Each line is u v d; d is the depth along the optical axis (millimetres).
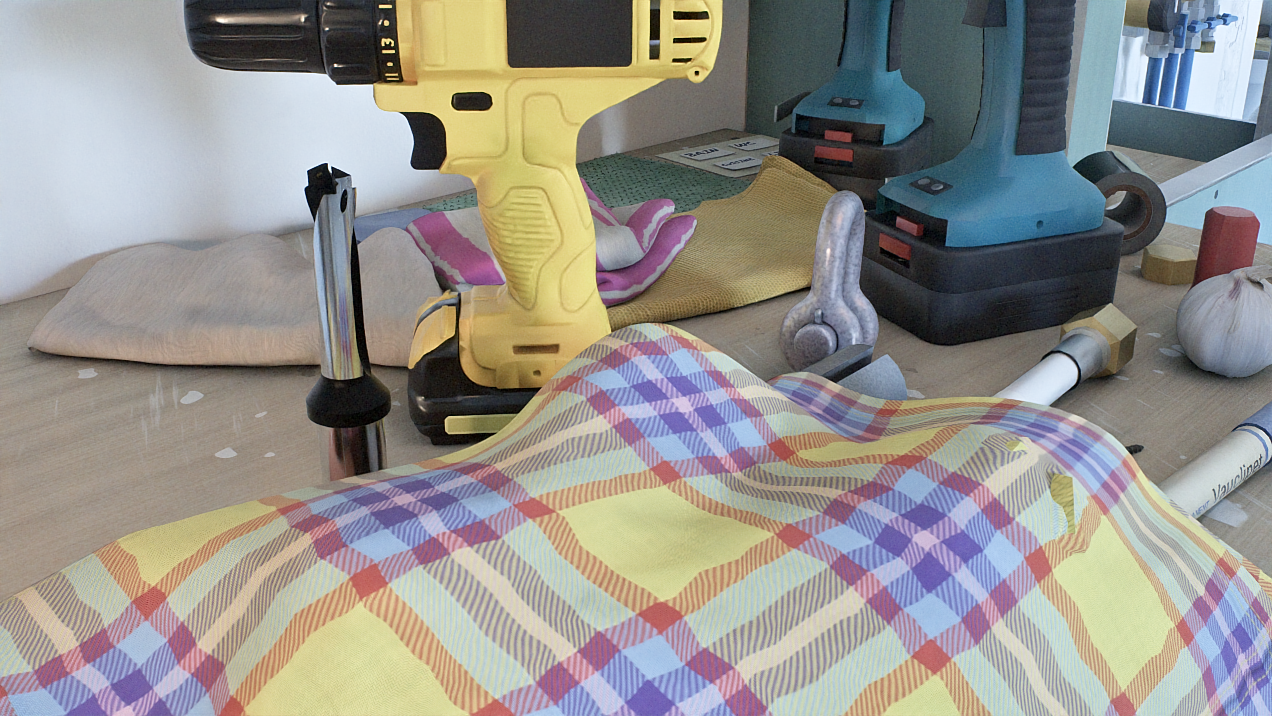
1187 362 559
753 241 679
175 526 326
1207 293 537
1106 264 598
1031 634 307
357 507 307
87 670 297
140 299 587
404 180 779
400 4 419
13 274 617
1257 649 366
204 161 677
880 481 327
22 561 397
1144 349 573
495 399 472
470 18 419
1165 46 1411
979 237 563
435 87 436
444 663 276
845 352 476
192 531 320
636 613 288
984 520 317
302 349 533
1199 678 340
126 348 538
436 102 438
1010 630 304
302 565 290
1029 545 318
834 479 332
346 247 353
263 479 450
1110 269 600
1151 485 395
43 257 626
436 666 276
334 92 725
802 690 283
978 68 854
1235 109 1870
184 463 461
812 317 509
